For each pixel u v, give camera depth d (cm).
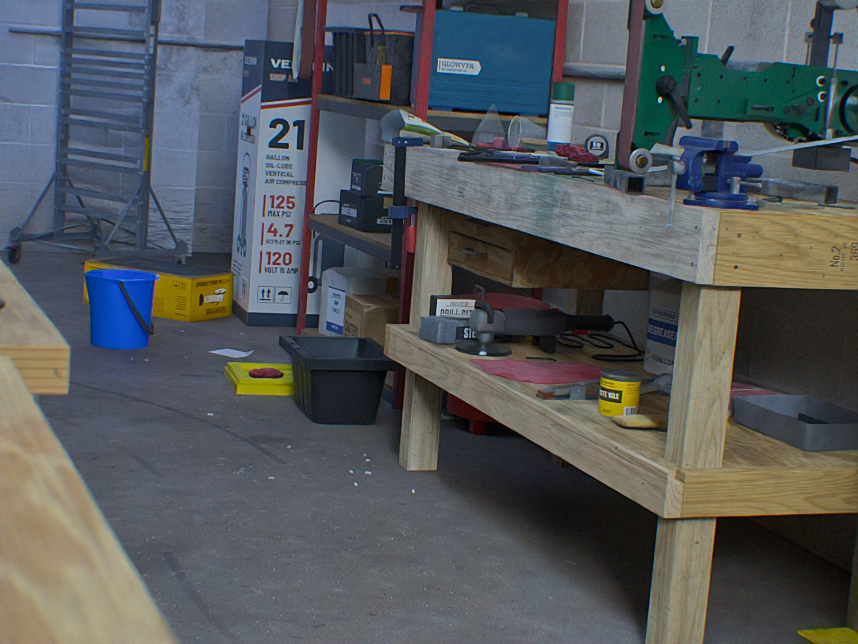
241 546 379.2
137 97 788.1
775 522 427.5
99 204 875.5
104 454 453.5
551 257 415.3
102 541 76.3
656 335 414.8
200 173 911.9
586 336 469.8
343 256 690.0
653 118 337.9
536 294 553.1
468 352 425.0
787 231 312.2
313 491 432.1
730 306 315.5
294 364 529.8
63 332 635.8
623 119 332.8
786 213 315.8
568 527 416.8
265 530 393.4
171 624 324.5
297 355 511.3
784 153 427.0
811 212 320.8
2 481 85.1
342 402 510.6
